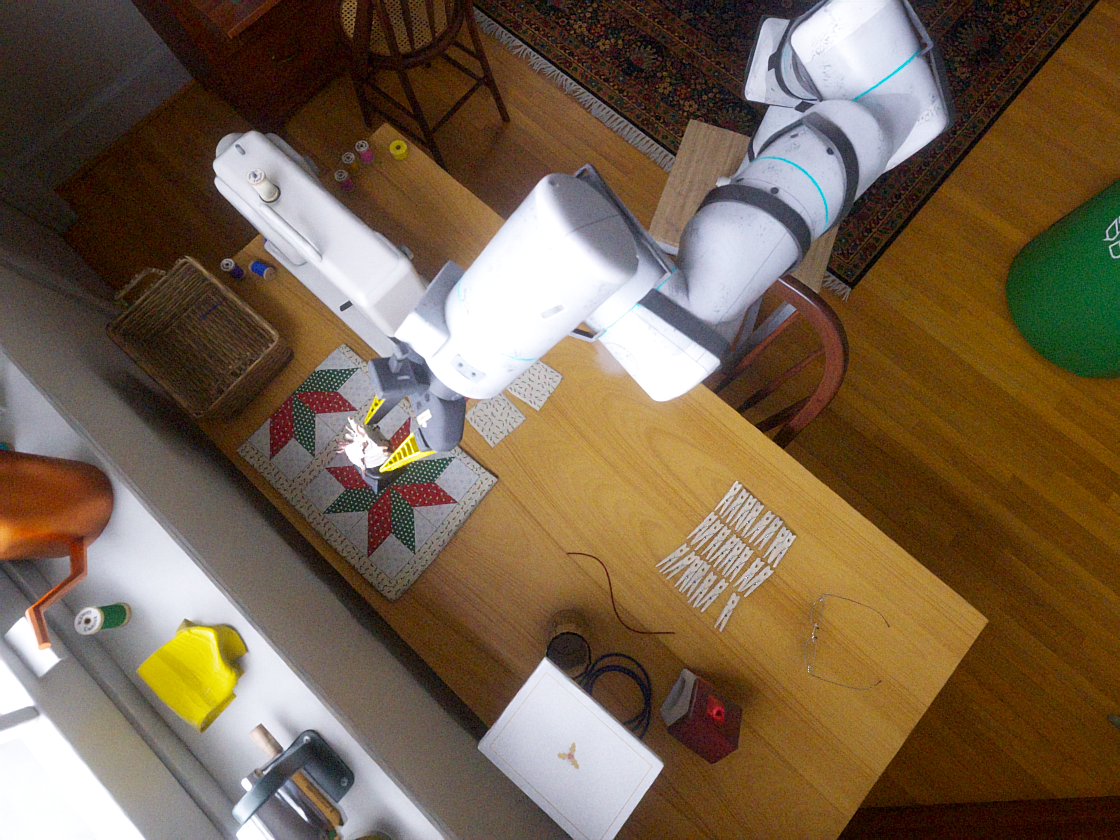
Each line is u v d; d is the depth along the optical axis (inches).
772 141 22.42
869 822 59.25
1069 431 71.50
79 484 23.91
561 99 83.97
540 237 14.72
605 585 39.24
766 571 39.05
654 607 38.86
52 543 23.08
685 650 38.20
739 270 19.18
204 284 43.64
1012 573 67.60
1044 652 65.52
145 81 80.17
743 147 51.22
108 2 71.41
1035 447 71.07
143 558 25.03
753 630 38.44
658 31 86.42
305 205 33.33
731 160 50.92
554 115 83.34
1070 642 65.73
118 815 19.22
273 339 39.39
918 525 69.02
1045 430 71.56
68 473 23.69
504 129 82.88
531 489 40.84
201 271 40.79
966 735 63.60
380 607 39.07
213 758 23.14
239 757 23.13
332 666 31.18
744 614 38.69
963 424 71.87
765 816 35.86
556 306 15.82
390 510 40.25
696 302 18.93
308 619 33.59
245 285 44.86
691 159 51.00
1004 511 69.29
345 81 85.18
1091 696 64.38
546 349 18.00
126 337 41.08
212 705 22.71
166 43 77.43
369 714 30.00
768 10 87.11
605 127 82.75
